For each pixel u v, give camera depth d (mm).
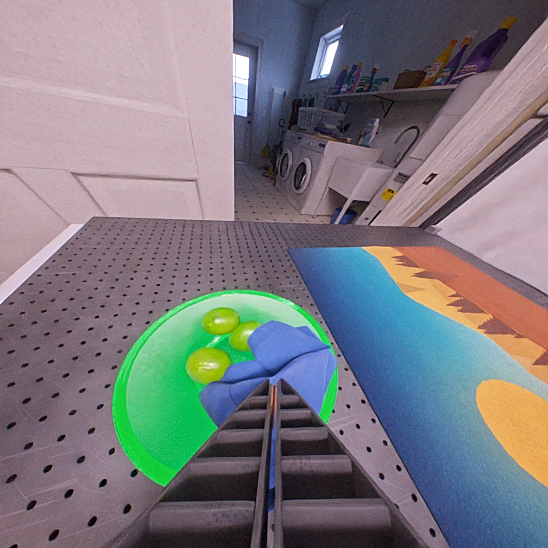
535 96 583
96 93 349
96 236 422
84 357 232
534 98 587
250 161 4321
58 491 154
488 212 637
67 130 371
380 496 53
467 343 344
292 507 51
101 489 158
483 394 272
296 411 96
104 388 211
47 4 262
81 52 303
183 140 448
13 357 221
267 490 65
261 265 434
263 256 464
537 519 180
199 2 297
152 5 291
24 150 376
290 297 369
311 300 371
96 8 276
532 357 342
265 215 2229
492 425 242
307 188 2139
